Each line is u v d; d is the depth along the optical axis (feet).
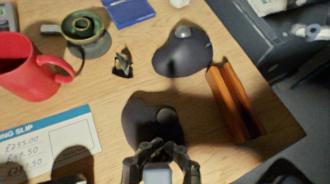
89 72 1.264
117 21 1.409
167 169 0.376
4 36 0.977
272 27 1.433
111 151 1.072
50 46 1.321
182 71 1.231
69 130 1.096
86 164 1.034
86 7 1.494
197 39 1.200
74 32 1.280
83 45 1.321
